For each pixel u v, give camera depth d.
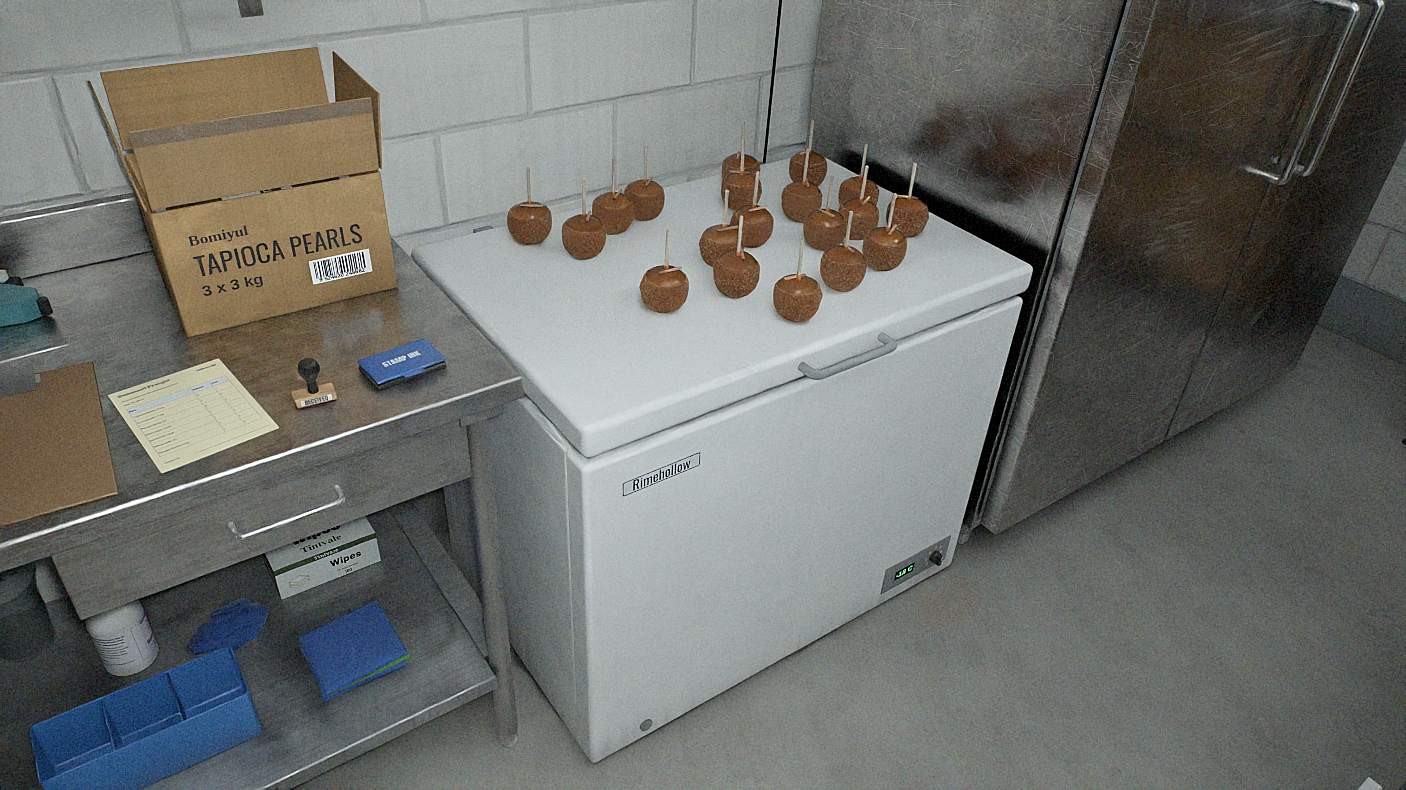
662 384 1.510
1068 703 2.100
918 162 2.122
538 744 1.957
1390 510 2.672
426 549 2.032
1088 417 2.254
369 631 1.806
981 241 1.968
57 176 1.563
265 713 1.696
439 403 1.363
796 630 2.084
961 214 2.068
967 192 2.036
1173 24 1.651
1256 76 1.906
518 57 1.915
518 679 2.082
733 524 1.749
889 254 1.805
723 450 1.624
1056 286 1.929
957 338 1.869
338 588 1.934
